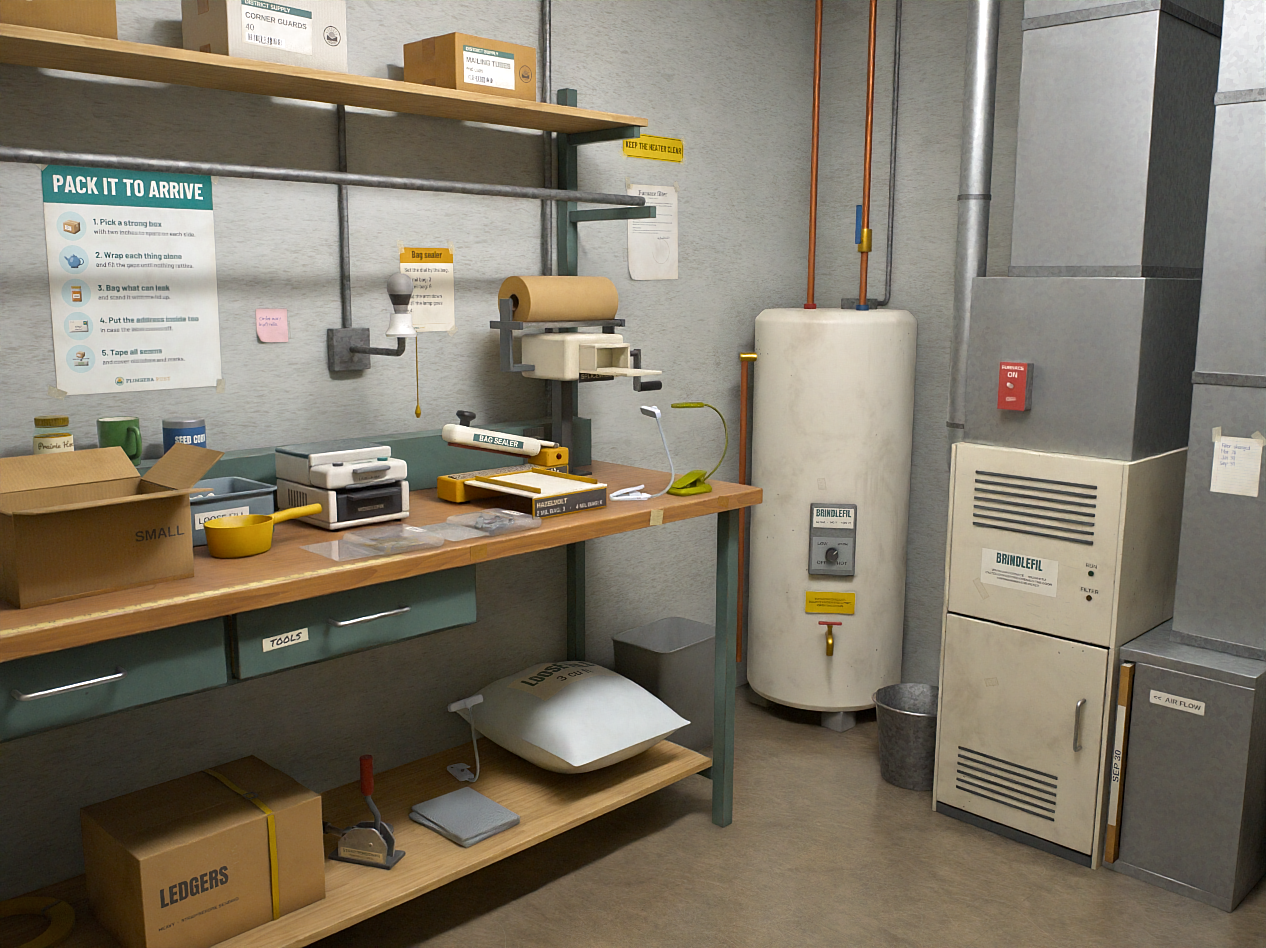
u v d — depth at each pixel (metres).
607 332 3.030
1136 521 2.632
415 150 2.785
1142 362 2.569
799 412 3.426
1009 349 2.774
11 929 2.126
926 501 3.784
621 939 2.428
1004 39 3.411
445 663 3.042
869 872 2.711
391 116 2.726
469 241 2.932
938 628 3.805
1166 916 2.520
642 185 3.346
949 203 3.602
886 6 3.681
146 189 2.336
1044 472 2.707
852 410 3.384
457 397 2.965
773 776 3.242
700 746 3.414
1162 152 2.635
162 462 2.025
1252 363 2.496
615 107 3.236
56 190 2.214
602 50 3.175
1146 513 2.671
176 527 1.888
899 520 3.530
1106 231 2.672
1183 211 2.771
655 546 3.579
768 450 3.530
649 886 2.644
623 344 2.801
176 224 2.389
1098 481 2.616
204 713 2.569
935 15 3.562
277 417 2.610
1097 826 2.706
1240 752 2.481
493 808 2.591
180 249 2.402
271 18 2.195
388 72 2.705
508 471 2.659
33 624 1.647
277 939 2.106
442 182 2.485
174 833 2.055
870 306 3.643
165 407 2.422
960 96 3.533
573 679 2.830
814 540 3.435
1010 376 2.737
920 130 3.645
